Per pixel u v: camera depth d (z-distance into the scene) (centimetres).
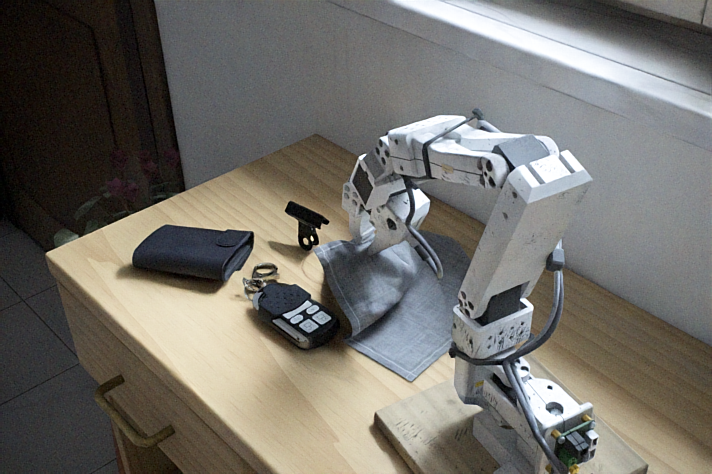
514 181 52.8
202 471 83.2
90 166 177.7
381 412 71.3
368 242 80.2
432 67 91.5
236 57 120.0
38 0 159.9
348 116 106.2
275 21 109.4
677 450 69.2
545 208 53.9
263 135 123.3
